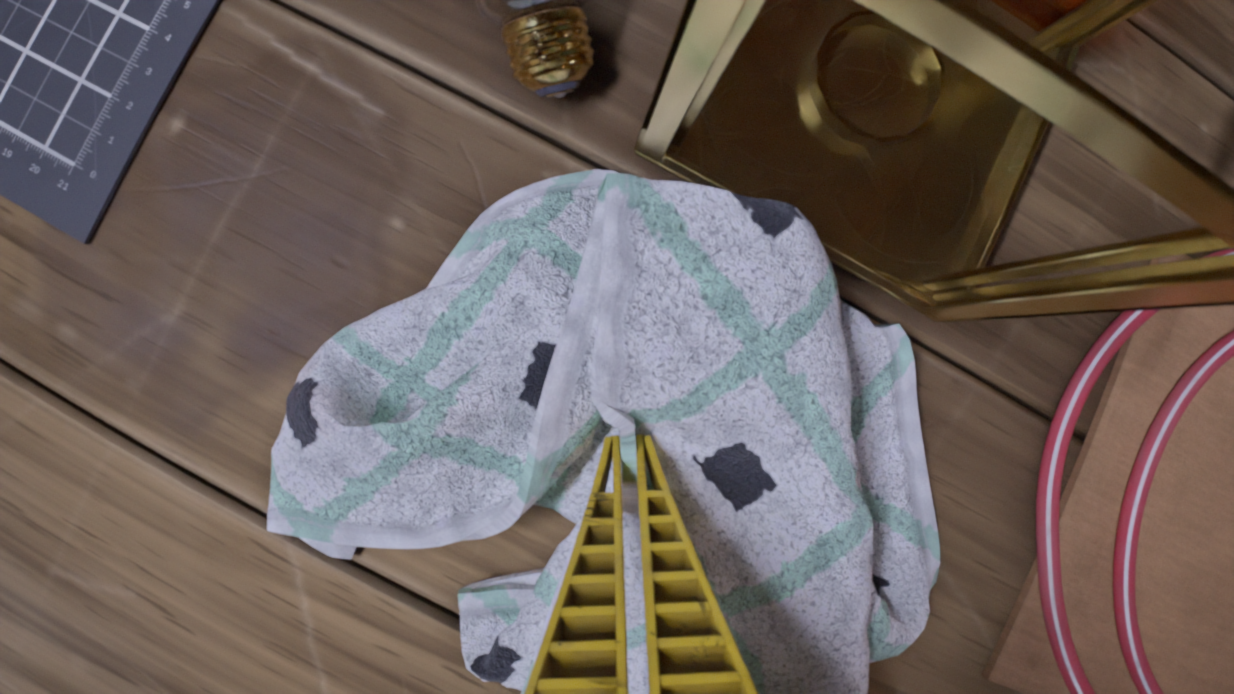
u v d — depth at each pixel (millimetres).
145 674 228
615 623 161
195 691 229
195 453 230
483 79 235
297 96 232
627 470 203
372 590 233
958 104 228
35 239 226
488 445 207
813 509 205
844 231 226
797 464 206
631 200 181
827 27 226
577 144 238
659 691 142
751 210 186
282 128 231
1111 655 245
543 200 221
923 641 245
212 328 230
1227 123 253
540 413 196
